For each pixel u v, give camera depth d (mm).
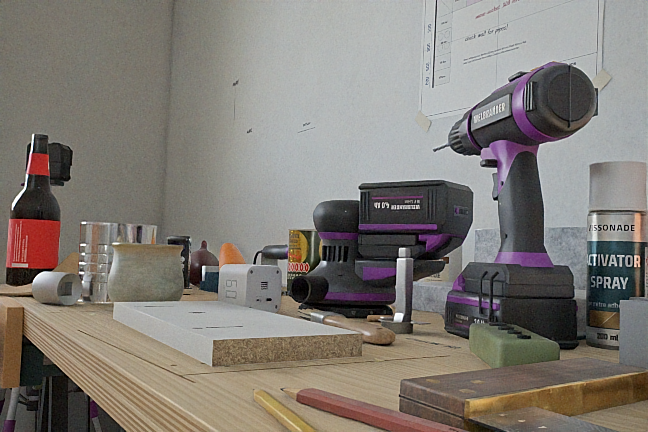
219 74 2228
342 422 287
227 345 418
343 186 1520
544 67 534
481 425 262
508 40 1106
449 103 1223
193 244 2342
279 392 344
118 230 831
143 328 562
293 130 1747
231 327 481
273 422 283
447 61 1235
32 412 2367
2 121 2342
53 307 769
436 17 1271
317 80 1654
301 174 1695
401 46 1363
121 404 393
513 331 446
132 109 2608
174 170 2574
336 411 296
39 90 2415
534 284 543
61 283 799
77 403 2331
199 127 2363
